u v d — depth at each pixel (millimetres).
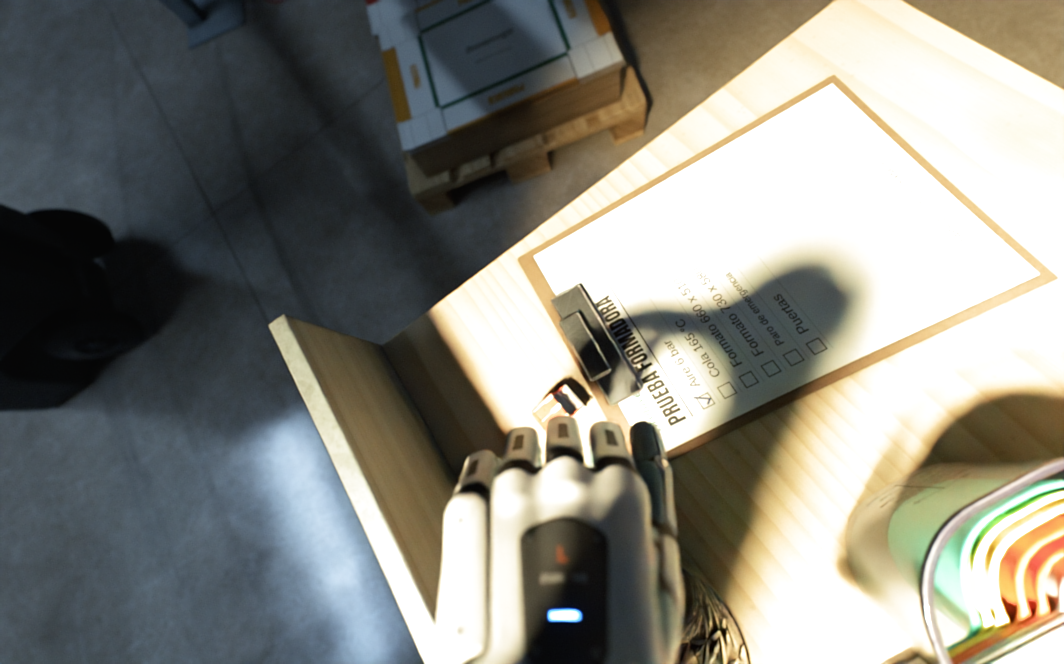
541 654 107
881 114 337
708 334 324
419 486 287
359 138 1620
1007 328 286
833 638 270
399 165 1543
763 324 317
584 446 331
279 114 1754
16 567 1521
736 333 320
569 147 1388
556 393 329
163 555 1394
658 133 1322
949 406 283
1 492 1619
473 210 1421
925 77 335
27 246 1495
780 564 284
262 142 1740
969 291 292
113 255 1788
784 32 1298
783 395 304
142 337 1603
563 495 145
